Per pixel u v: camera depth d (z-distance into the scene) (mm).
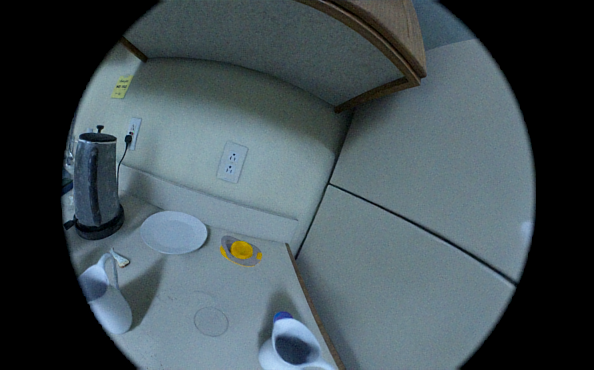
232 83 312
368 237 247
